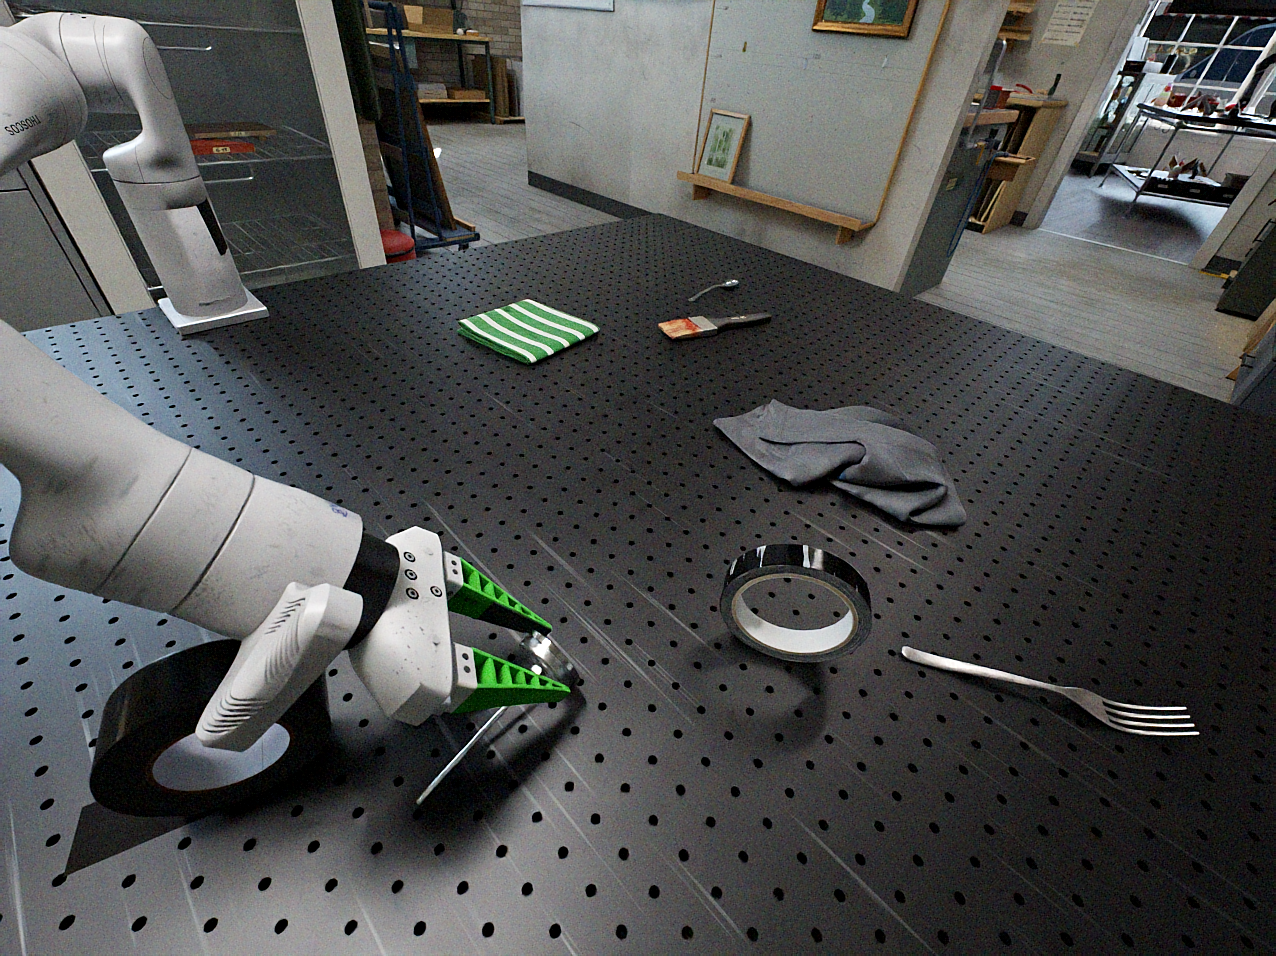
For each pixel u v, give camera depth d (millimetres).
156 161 660
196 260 736
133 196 676
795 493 590
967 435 707
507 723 375
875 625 462
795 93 2748
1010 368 873
